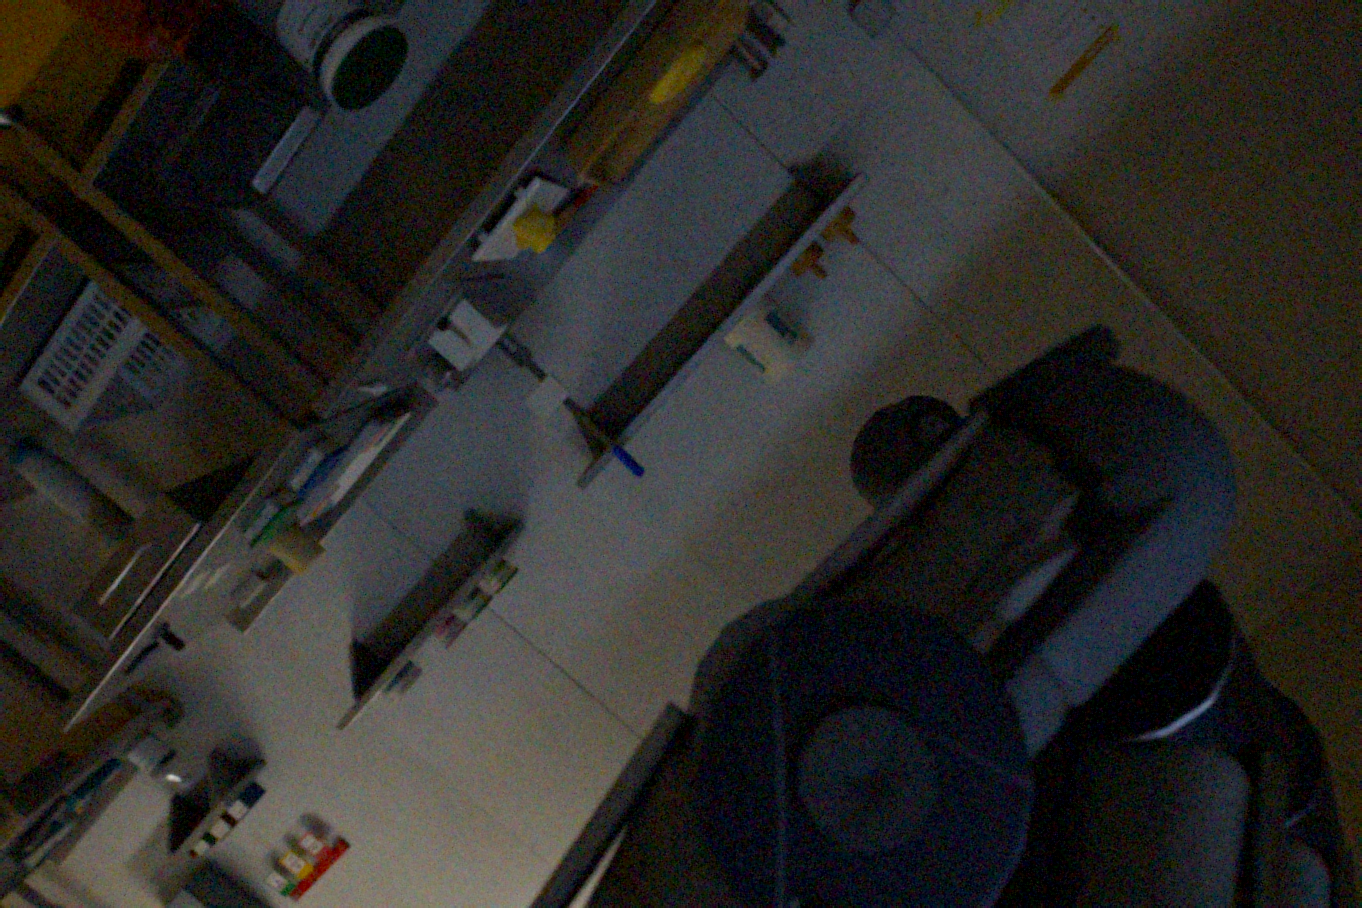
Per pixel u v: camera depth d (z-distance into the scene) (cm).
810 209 222.9
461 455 247.9
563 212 211.6
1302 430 227.3
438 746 273.6
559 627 259.5
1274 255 216.9
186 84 168.2
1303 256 216.4
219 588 222.0
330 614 264.5
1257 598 240.0
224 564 206.5
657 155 222.5
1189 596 5.4
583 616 257.9
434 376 217.5
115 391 218.1
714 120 219.3
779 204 223.2
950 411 9.4
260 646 269.3
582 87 154.0
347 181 230.5
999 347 228.1
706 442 241.1
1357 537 232.9
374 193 230.8
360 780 279.2
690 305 231.7
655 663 260.0
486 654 263.8
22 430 212.7
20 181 182.1
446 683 267.5
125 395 221.0
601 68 153.0
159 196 187.8
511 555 254.7
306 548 237.3
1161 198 215.6
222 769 275.7
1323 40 203.8
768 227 224.9
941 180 218.6
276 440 176.1
